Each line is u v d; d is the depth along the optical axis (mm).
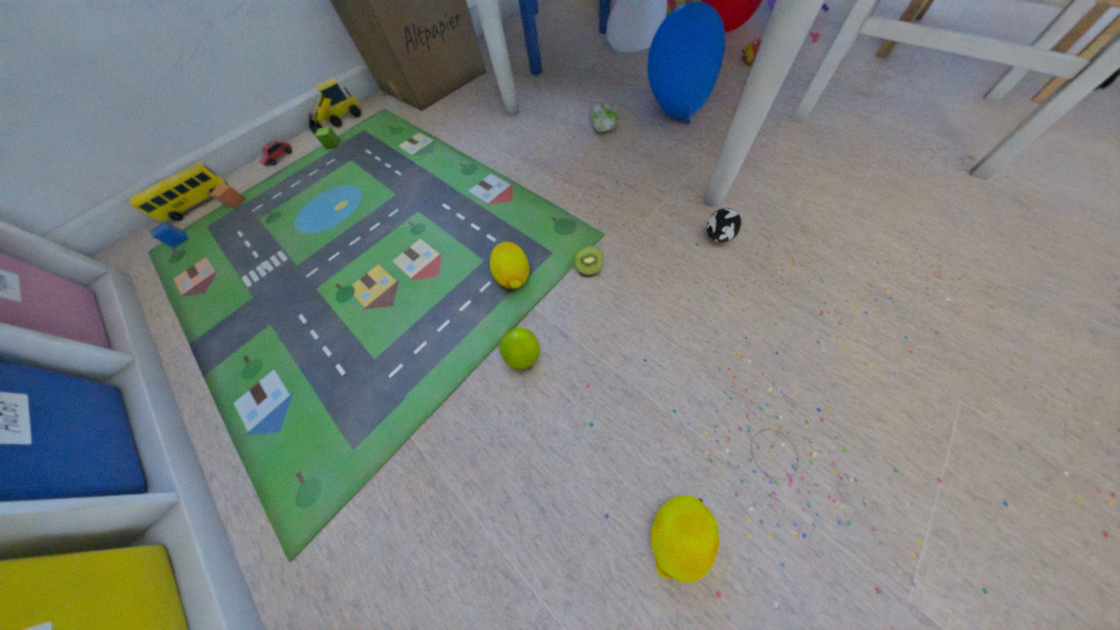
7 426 329
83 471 357
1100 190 562
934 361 436
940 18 933
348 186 733
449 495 404
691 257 556
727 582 341
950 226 546
